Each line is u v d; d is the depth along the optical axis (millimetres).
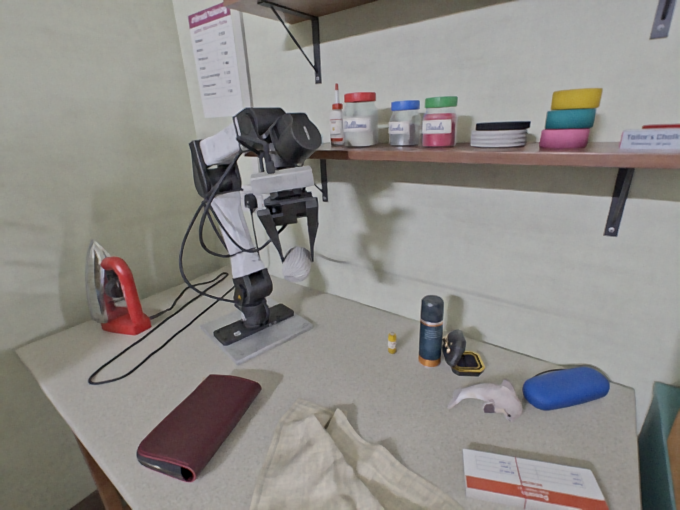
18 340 944
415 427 582
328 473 490
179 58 1149
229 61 1029
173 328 908
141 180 1123
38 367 778
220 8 986
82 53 944
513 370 702
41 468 1043
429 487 485
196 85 1157
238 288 803
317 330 870
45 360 802
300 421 578
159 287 1235
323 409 626
